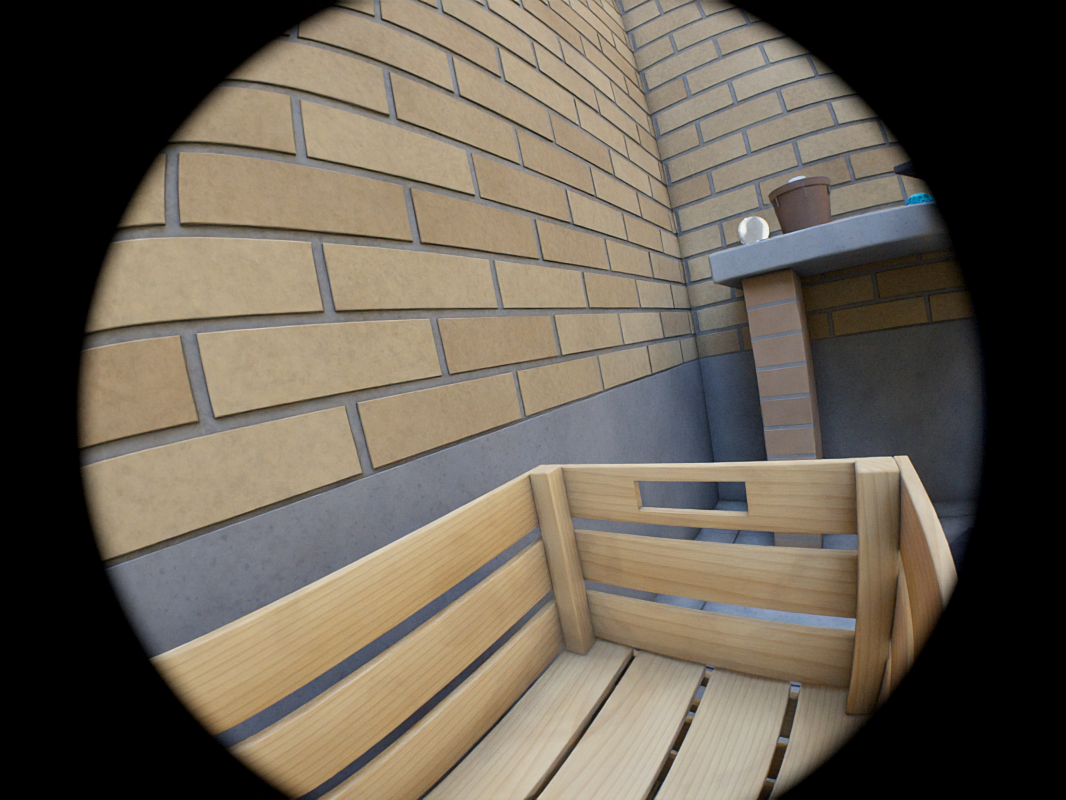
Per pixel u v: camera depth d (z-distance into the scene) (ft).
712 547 1.013
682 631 1.115
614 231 2.645
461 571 1.005
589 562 1.272
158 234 0.796
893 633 0.688
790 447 2.641
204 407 0.872
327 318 1.131
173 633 0.746
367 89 1.252
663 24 3.248
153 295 0.785
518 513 1.194
